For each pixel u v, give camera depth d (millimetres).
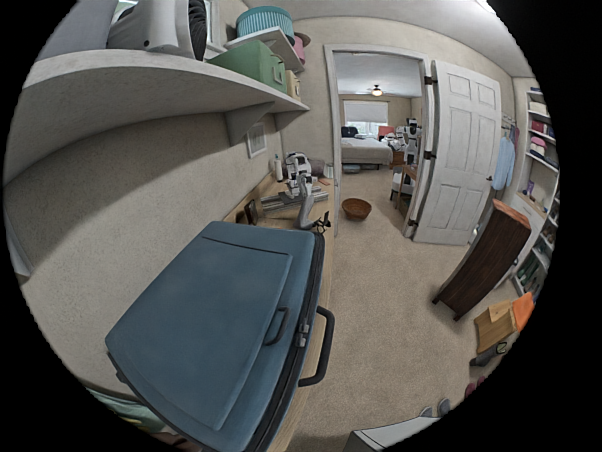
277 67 523
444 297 617
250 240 354
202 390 62
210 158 615
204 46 166
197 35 128
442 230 1172
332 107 1223
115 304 183
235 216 780
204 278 240
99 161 201
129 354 66
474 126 620
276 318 181
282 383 100
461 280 502
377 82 3055
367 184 3050
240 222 800
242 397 67
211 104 416
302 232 361
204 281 234
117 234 248
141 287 284
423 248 1292
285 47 665
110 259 214
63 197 106
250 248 309
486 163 635
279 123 1333
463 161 826
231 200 774
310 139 1429
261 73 411
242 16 467
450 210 1059
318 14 778
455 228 1065
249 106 630
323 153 1451
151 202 363
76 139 121
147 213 348
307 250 310
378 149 3435
